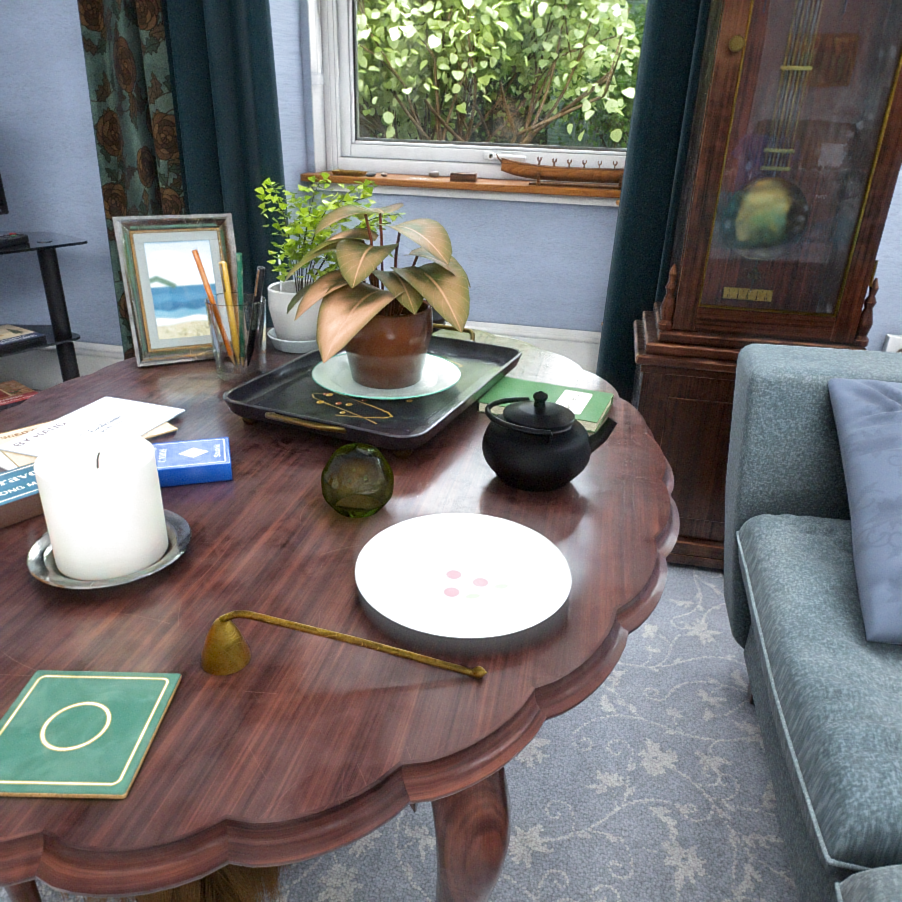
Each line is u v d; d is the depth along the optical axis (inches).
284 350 44.08
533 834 43.36
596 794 46.03
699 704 53.30
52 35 85.51
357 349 35.10
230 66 80.64
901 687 29.98
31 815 15.44
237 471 29.92
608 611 22.31
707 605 64.05
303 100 109.03
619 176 102.81
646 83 70.86
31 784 15.90
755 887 40.81
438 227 33.41
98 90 81.87
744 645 49.15
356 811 16.19
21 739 16.99
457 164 112.88
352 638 19.28
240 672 19.47
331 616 21.70
